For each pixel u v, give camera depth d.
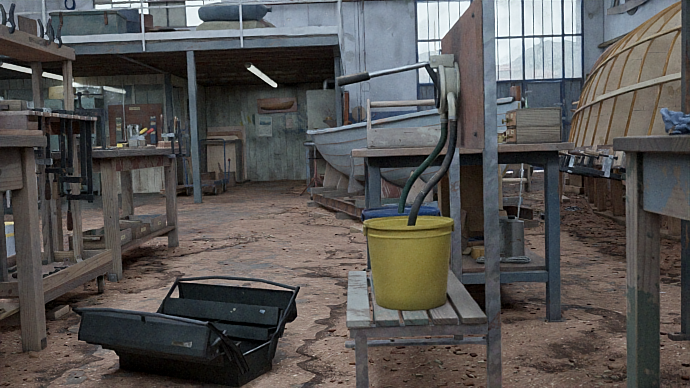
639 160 1.499
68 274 3.261
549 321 2.860
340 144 6.742
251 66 11.329
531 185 11.192
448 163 2.066
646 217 1.508
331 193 7.667
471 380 2.189
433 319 1.873
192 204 9.766
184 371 2.337
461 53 2.063
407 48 15.679
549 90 15.609
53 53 3.487
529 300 3.294
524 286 3.608
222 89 15.457
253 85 15.436
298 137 15.501
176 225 5.430
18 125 2.956
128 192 5.395
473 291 3.524
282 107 15.376
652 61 4.784
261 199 10.243
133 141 4.446
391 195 6.393
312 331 2.881
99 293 3.814
